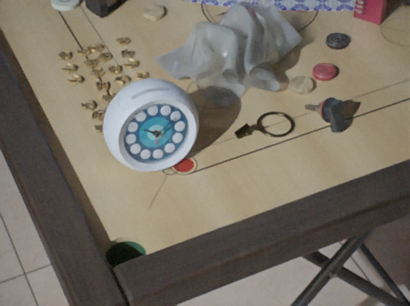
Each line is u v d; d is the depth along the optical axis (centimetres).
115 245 97.6
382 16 123.7
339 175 103.1
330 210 96.6
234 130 108.6
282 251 94.5
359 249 181.4
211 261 91.5
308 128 108.9
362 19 124.8
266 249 93.1
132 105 97.8
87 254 92.2
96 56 119.2
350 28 123.6
